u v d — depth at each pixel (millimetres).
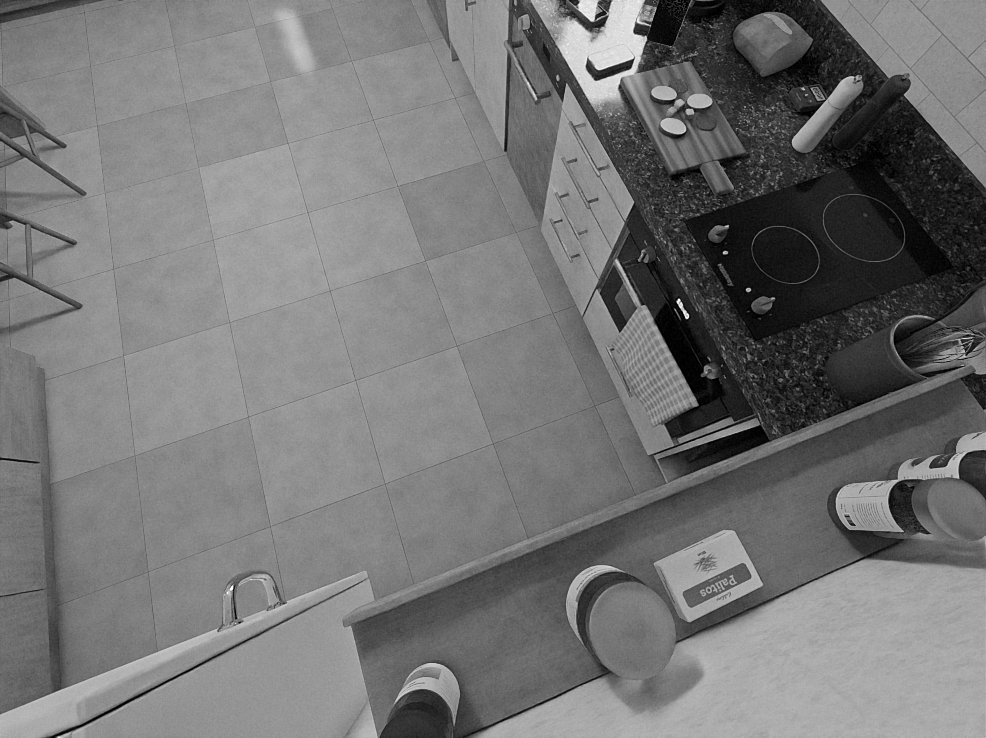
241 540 1642
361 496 1695
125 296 1958
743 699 256
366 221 2091
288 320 1926
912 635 254
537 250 2046
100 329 1907
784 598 366
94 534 1645
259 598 1581
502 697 347
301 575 1606
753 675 276
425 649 357
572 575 375
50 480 1706
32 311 1932
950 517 299
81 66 2395
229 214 2098
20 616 1389
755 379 898
